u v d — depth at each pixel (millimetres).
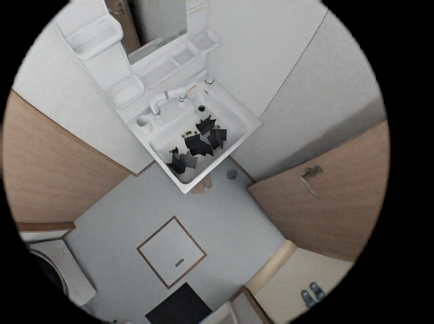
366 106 464
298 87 642
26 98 478
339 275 1359
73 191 1200
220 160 887
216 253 1471
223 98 1012
